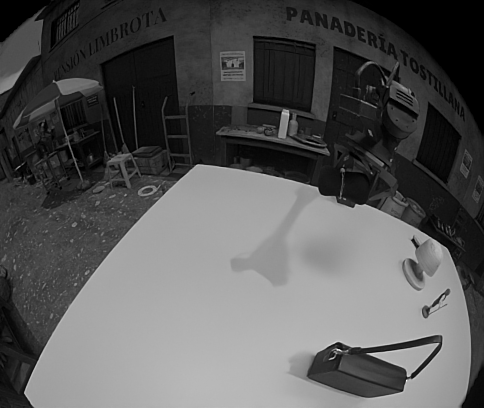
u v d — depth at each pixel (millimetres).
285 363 330
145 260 535
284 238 577
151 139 2598
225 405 280
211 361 346
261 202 713
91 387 284
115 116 2392
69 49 1109
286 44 976
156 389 302
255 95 1638
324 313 398
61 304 1166
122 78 1792
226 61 1346
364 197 224
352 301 408
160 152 2481
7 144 3963
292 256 526
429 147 825
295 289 452
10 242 1758
